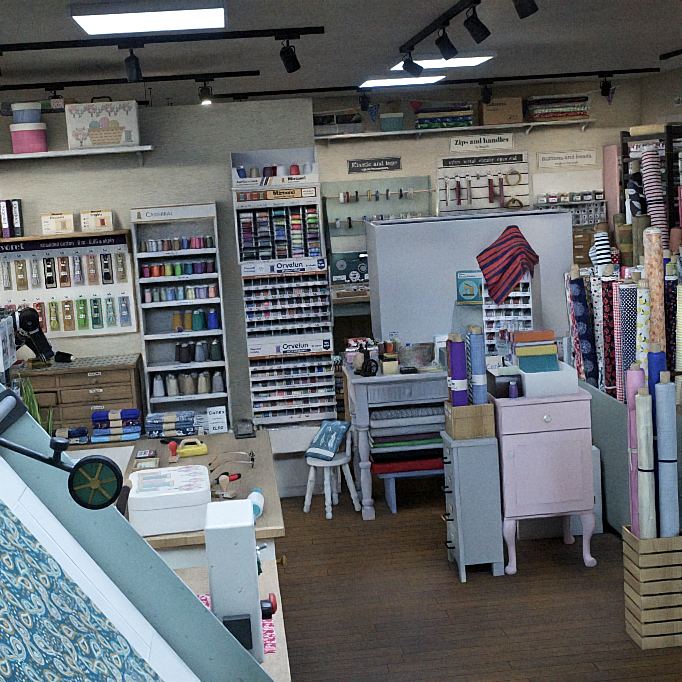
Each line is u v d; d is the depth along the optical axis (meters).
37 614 1.747
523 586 5.251
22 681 1.549
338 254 11.011
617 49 8.046
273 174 6.794
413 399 6.343
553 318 7.399
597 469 5.879
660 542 4.446
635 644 4.551
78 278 6.902
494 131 11.196
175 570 3.228
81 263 6.928
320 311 6.829
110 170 6.897
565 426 5.327
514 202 11.279
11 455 2.111
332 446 6.468
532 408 5.303
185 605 2.175
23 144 6.598
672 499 4.449
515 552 5.430
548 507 5.369
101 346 7.021
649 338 5.468
